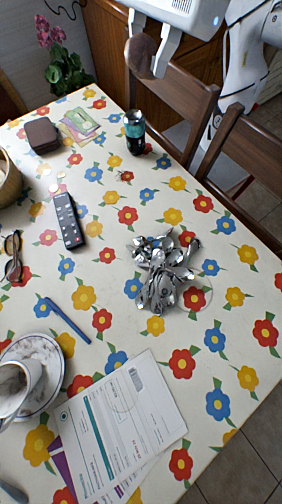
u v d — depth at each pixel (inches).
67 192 17.05
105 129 20.86
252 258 15.26
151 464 10.80
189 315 13.73
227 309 13.86
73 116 21.51
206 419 11.55
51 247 15.80
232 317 13.65
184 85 16.06
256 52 16.10
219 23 6.54
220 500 30.43
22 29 27.23
